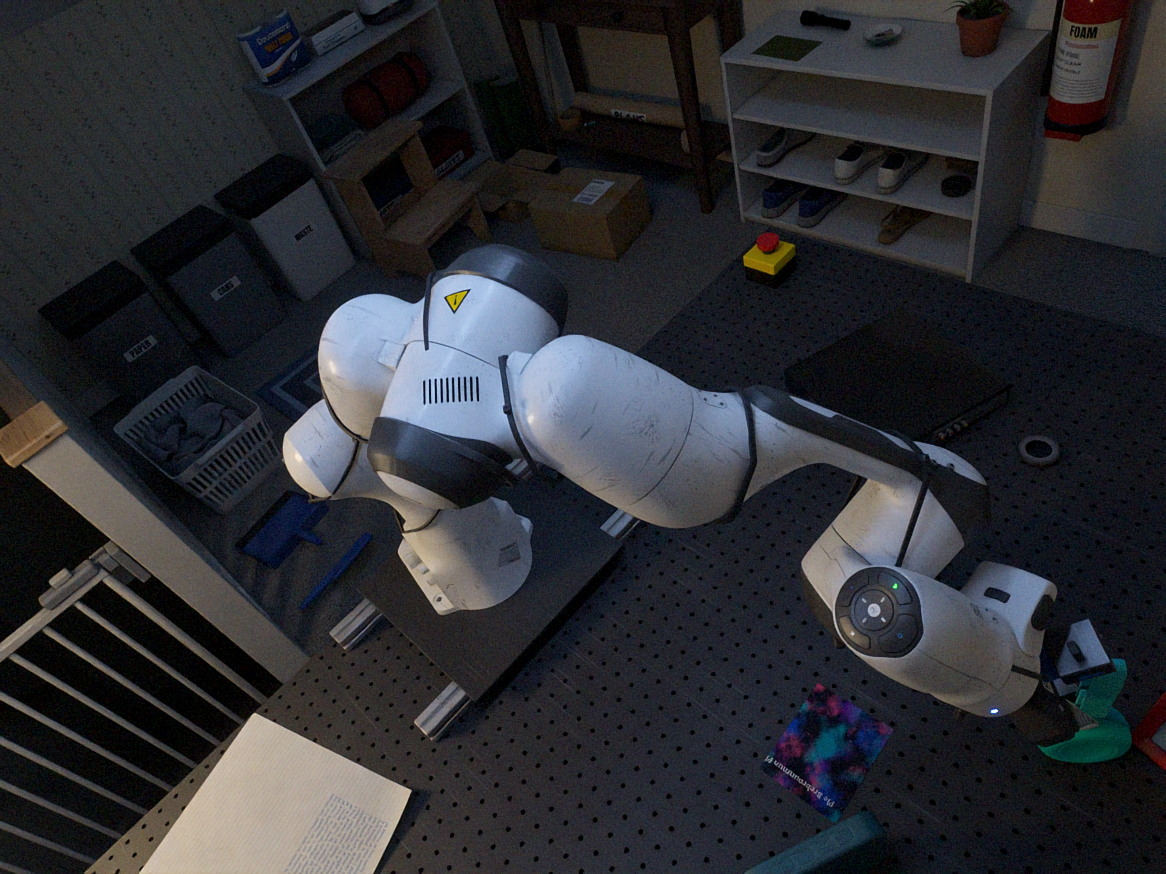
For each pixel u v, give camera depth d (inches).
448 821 38.78
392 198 138.97
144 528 60.23
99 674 180.46
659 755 38.32
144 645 185.70
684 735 38.65
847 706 37.62
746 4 108.61
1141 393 44.87
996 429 45.69
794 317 55.91
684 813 36.34
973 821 33.33
